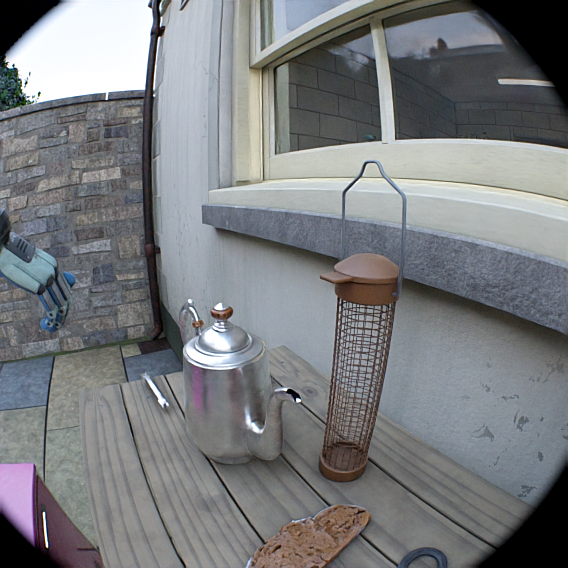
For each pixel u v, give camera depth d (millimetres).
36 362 1962
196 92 1186
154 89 2011
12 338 1889
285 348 706
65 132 1775
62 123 1742
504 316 324
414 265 400
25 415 1358
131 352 2262
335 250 542
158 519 276
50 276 285
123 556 211
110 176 2061
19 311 1894
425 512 266
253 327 998
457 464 329
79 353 2186
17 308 1882
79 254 2086
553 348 254
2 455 987
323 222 558
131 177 2150
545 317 234
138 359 2172
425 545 218
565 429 219
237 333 368
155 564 211
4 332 1841
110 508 276
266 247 851
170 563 216
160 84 1828
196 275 1465
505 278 280
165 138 1751
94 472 329
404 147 581
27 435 1205
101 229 2128
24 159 1655
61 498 891
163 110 1766
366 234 472
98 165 1992
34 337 1999
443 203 353
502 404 324
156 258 2383
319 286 677
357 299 276
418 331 462
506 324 321
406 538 236
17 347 1926
